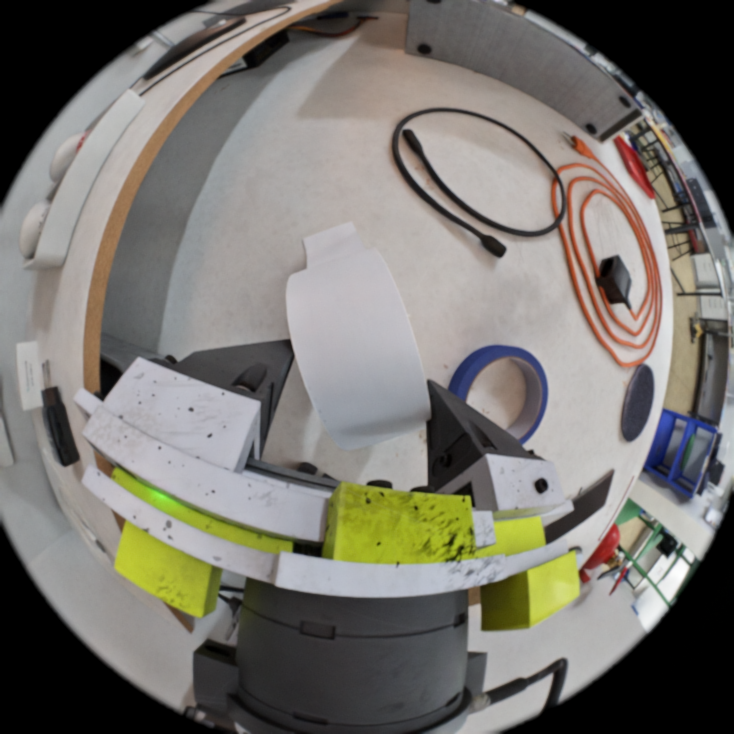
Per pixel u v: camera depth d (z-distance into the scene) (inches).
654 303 7.19
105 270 3.01
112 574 4.76
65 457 2.59
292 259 8.13
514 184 7.28
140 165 2.54
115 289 8.55
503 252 7.30
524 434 7.51
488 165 7.24
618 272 6.17
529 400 8.06
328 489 2.58
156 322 8.63
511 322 8.05
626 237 6.91
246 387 2.63
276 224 7.99
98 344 3.32
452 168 7.39
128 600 4.32
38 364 3.12
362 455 8.86
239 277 8.28
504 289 7.92
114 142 1.98
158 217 8.02
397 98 6.88
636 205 6.27
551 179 7.02
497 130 6.84
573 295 7.73
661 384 7.73
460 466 3.25
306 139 7.43
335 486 2.60
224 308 8.43
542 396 7.32
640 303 7.35
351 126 7.27
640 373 7.49
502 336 8.13
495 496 2.37
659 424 31.11
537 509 2.44
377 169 7.56
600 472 8.62
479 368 7.32
